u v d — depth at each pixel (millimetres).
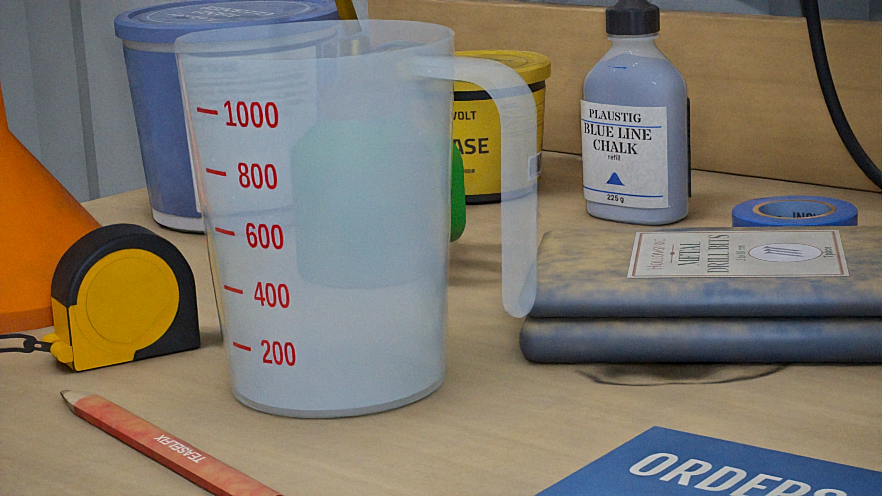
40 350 819
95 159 1654
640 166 1016
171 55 1024
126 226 832
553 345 788
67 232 916
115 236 815
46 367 828
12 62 1752
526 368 792
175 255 827
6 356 847
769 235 849
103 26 1598
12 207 905
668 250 832
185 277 832
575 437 707
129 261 817
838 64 1073
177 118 1036
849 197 1069
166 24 1020
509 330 847
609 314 782
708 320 780
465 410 743
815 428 703
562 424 721
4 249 895
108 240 812
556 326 788
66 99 1721
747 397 741
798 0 1158
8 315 883
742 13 1179
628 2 1011
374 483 671
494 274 943
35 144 1769
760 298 769
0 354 851
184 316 835
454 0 1274
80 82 1683
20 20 1739
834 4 1141
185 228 1061
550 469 676
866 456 673
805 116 1097
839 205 972
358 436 720
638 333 781
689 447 658
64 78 1716
